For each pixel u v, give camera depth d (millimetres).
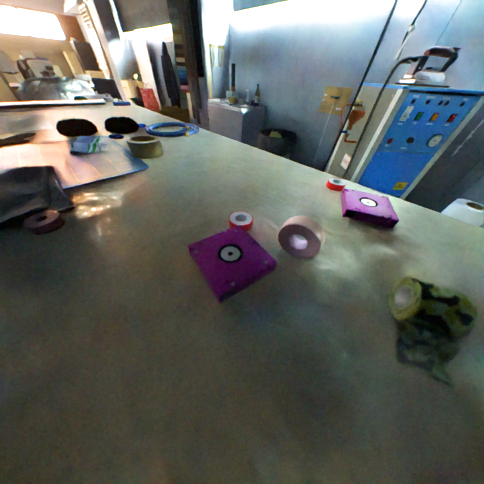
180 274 255
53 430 142
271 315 218
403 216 393
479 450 145
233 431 146
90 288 233
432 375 178
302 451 140
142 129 830
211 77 2133
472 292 256
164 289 237
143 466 131
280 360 184
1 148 565
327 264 281
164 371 173
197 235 316
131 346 187
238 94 2324
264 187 462
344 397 165
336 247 310
